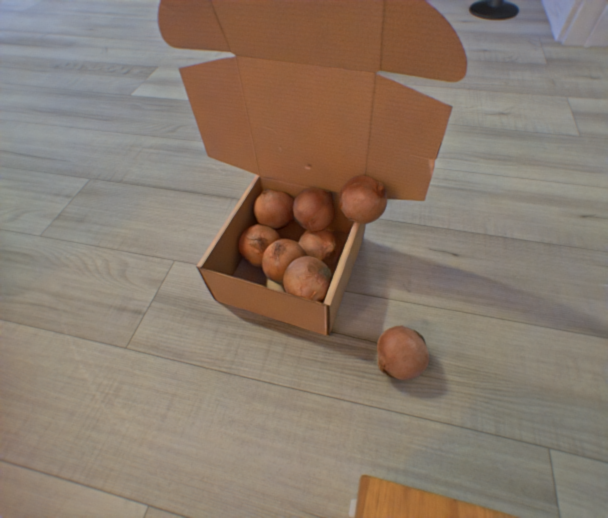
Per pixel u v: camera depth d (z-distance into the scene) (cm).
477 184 75.8
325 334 56.5
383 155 51.6
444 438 47.2
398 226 69.7
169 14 43.9
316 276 49.3
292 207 62.7
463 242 66.6
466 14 128.9
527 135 85.1
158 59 118.6
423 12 34.2
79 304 62.4
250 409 50.6
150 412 50.9
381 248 66.7
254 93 50.9
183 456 47.4
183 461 47.0
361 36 38.8
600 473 44.3
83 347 57.4
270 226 63.0
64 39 131.9
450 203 72.8
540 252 64.5
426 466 45.4
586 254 63.8
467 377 51.8
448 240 67.1
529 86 98.0
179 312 60.5
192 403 51.4
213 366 54.6
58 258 68.9
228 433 48.8
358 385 51.9
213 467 46.4
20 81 113.4
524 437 46.9
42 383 54.2
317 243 59.2
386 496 25.8
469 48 113.1
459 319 57.4
